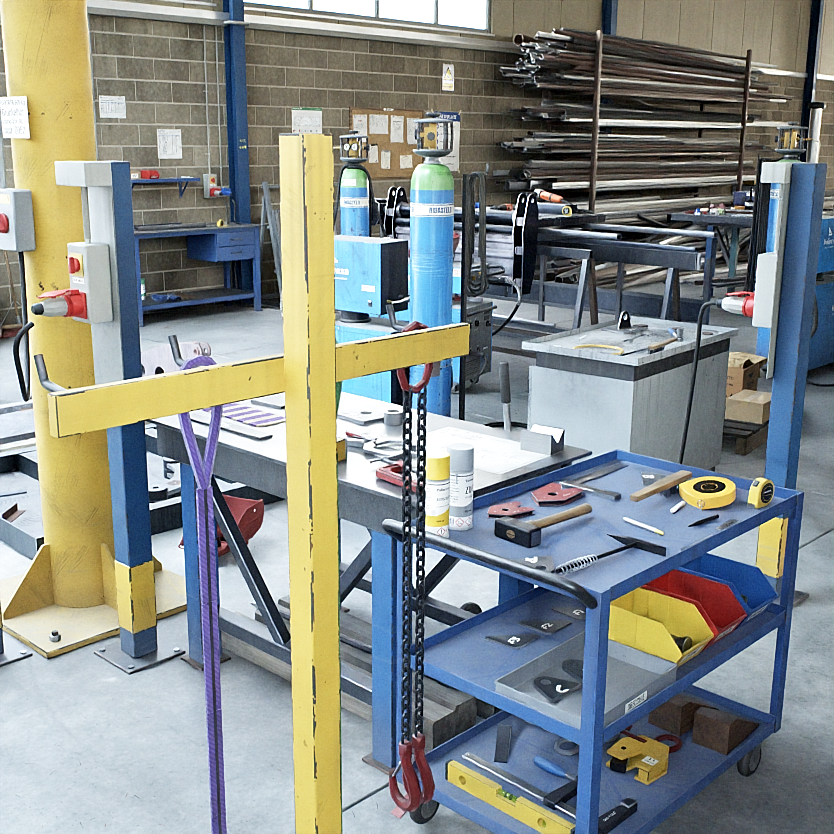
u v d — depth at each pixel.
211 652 1.839
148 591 3.634
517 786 2.719
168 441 3.520
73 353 3.780
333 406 1.746
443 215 5.709
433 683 3.319
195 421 3.466
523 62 13.664
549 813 2.545
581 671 2.609
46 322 3.744
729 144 16.860
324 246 1.673
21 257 3.675
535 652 2.734
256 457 3.207
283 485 3.140
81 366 3.803
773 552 4.111
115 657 3.658
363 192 7.713
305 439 1.728
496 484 2.876
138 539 3.571
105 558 3.975
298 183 1.632
